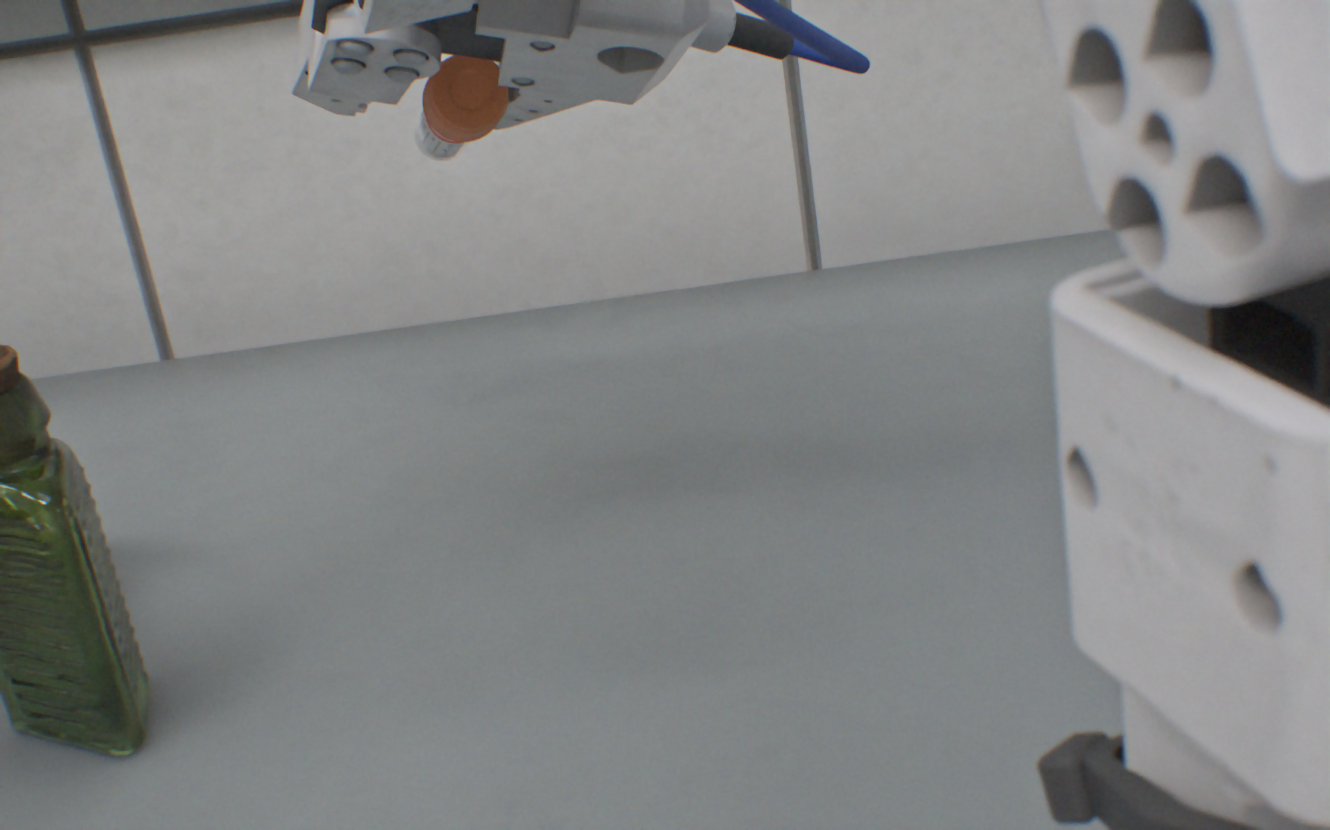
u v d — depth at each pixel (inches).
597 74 13.99
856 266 22.51
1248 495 4.65
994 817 12.80
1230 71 4.31
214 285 22.64
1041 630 14.80
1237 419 4.60
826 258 22.55
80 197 22.17
